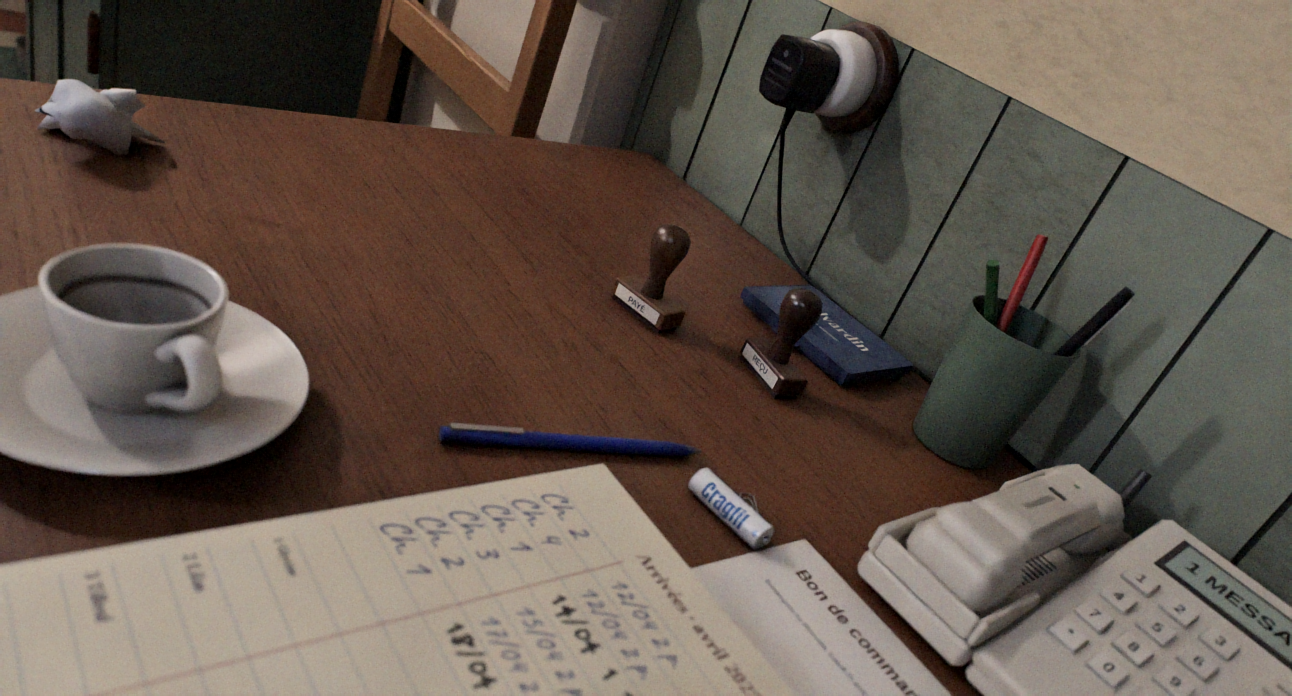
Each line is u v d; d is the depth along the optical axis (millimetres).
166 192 545
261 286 493
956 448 574
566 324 569
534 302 580
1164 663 406
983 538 411
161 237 502
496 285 582
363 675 300
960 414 563
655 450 475
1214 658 413
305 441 402
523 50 906
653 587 379
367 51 1289
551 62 904
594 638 345
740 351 604
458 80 1021
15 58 2414
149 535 332
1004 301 586
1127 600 430
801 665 384
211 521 347
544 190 747
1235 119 514
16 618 277
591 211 742
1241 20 509
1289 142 494
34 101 588
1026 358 530
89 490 340
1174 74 538
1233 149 516
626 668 338
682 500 456
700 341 610
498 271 599
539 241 660
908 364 656
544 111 1003
